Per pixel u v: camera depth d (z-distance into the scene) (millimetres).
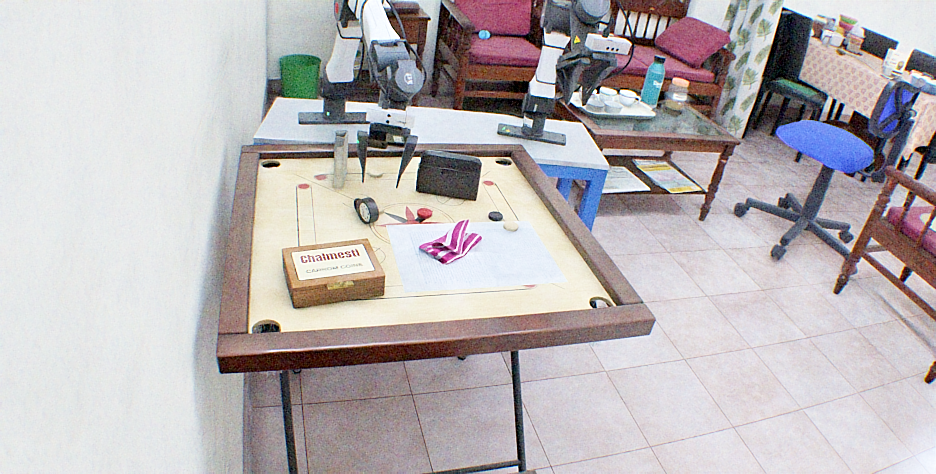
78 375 342
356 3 1218
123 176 476
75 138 355
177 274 708
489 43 3198
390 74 1120
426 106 3518
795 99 3556
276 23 3192
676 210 2800
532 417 1605
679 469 1499
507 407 1626
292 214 1127
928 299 2431
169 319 644
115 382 421
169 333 639
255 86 2341
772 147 3872
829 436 1641
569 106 2513
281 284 945
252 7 2043
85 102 372
